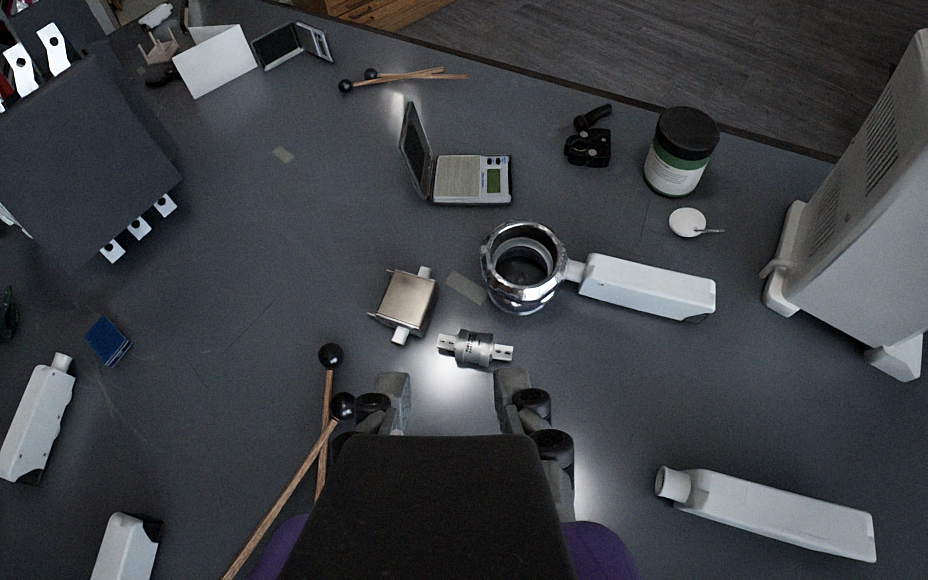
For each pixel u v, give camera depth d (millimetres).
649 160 359
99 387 294
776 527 86
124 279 417
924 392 103
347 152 543
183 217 497
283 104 677
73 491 201
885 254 131
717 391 184
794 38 1403
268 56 784
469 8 2502
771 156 326
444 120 550
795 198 276
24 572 136
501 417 96
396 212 438
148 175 417
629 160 400
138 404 279
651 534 127
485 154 468
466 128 526
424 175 456
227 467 227
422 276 346
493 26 2254
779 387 163
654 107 451
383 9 2336
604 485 164
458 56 673
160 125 517
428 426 237
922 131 111
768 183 303
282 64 794
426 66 672
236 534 179
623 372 227
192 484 214
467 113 550
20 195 318
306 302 362
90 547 162
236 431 254
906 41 1072
